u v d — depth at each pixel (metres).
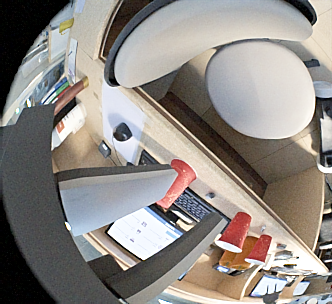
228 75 0.411
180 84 1.157
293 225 0.811
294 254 0.501
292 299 0.659
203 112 1.259
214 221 0.060
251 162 1.372
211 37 0.182
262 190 1.385
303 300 3.762
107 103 0.391
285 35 0.135
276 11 0.059
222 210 0.474
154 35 0.124
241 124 0.516
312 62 0.468
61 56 0.565
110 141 0.592
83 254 1.795
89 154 0.753
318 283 0.924
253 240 0.504
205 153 0.363
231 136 1.290
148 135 0.389
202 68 0.967
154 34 0.122
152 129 0.361
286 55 0.274
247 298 0.711
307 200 0.854
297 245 0.432
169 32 0.127
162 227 0.646
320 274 0.771
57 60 0.538
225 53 0.362
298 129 0.412
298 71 0.287
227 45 0.346
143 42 0.134
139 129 0.390
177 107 1.229
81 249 1.932
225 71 0.406
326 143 0.660
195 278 0.790
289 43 0.527
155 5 0.074
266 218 0.390
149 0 0.432
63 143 0.641
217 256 0.937
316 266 0.553
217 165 0.368
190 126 1.224
